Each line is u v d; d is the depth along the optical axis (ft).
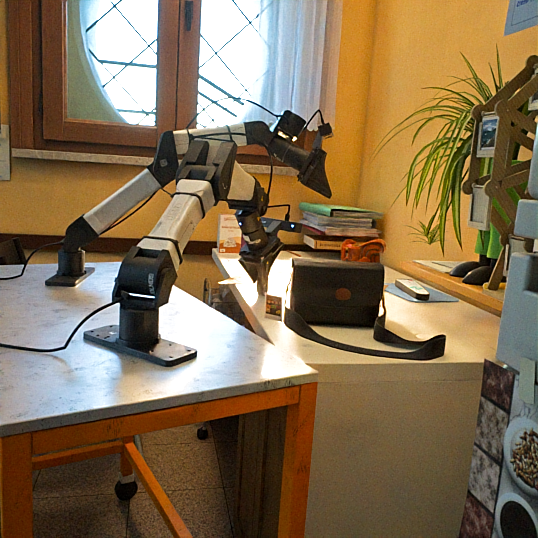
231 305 6.930
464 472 3.407
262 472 4.015
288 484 2.746
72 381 2.342
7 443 1.955
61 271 4.279
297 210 7.659
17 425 1.961
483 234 3.389
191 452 6.708
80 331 3.029
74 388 2.272
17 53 6.506
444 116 3.969
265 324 3.770
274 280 5.282
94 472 6.141
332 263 3.812
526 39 4.265
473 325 4.118
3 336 2.862
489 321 4.273
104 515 5.408
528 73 2.980
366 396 3.156
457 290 3.546
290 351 3.234
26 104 6.654
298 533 2.798
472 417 3.335
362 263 3.877
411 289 4.924
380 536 3.375
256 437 4.252
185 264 7.492
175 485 5.994
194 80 6.970
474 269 3.590
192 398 2.314
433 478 3.368
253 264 4.604
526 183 3.433
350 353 3.271
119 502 5.630
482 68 4.841
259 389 2.487
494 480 1.302
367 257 4.213
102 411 2.117
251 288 4.876
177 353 2.683
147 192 4.316
